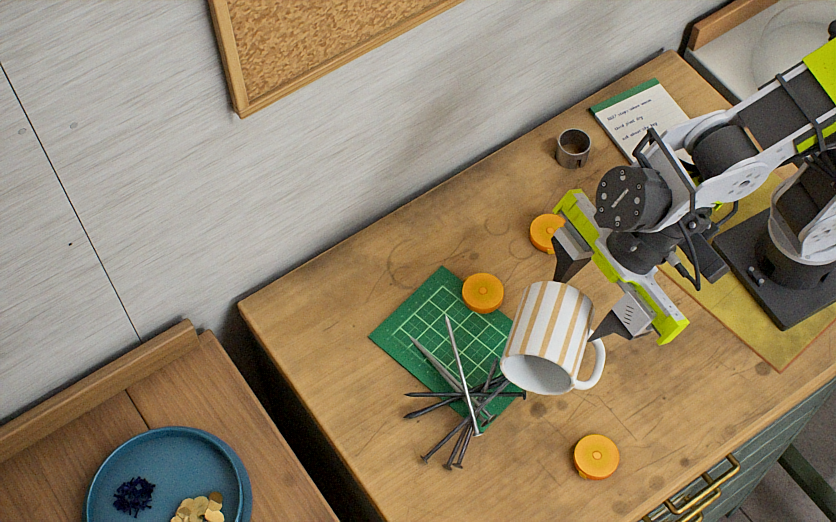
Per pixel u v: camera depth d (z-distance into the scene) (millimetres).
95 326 1230
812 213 1222
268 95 1081
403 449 1259
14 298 1107
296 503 1250
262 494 1255
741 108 1047
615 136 1462
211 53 1012
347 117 1219
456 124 1373
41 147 971
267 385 1548
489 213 1414
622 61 1514
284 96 1095
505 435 1266
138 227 1142
